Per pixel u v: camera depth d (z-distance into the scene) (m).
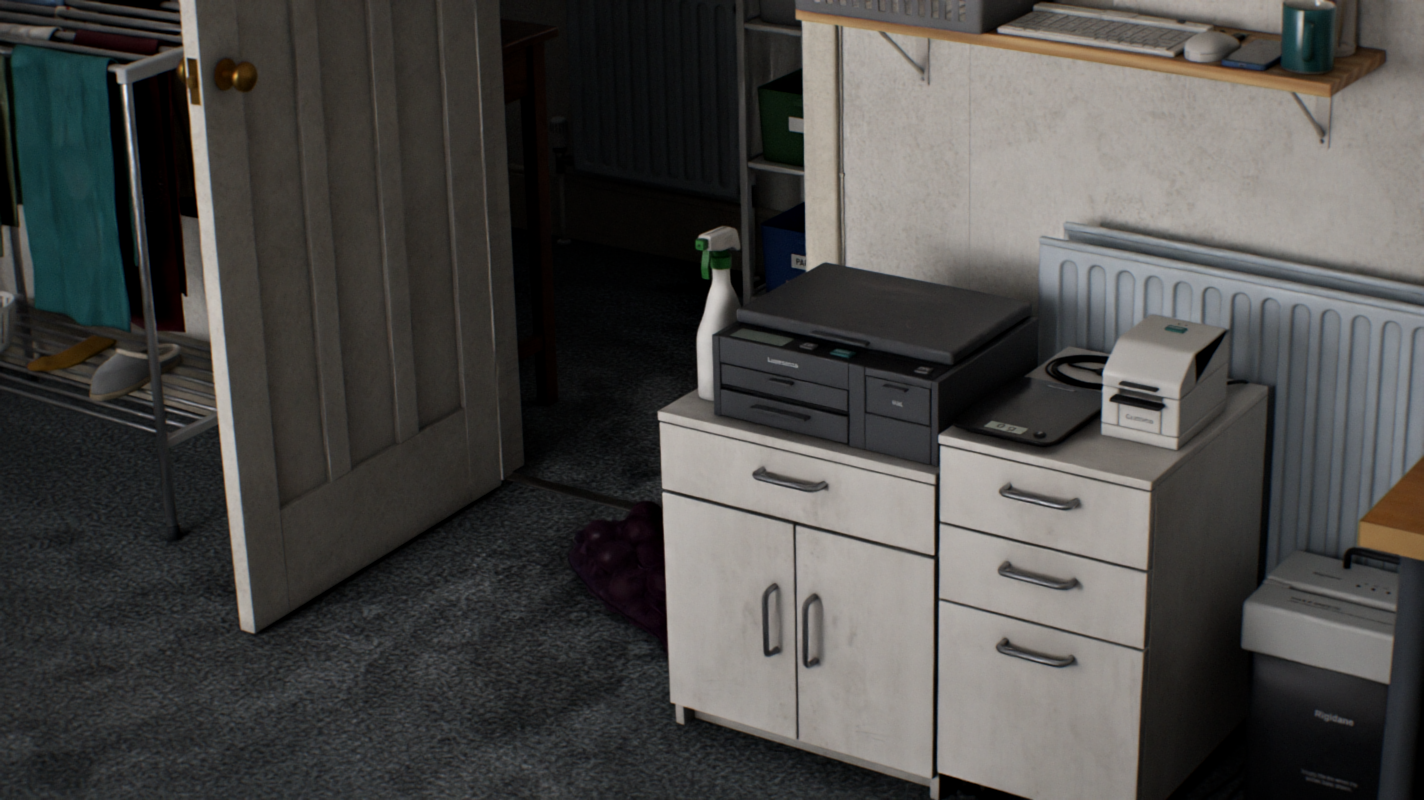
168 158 5.111
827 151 4.635
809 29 4.580
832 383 4.052
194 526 5.233
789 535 4.165
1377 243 4.124
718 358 4.159
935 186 4.555
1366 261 4.145
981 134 4.470
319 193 4.706
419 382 5.077
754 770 4.301
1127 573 3.824
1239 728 4.372
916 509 4.011
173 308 5.184
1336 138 4.105
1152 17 4.133
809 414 4.093
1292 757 4.046
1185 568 3.922
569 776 4.298
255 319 4.617
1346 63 3.934
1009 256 4.518
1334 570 4.067
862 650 4.159
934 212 4.574
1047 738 4.000
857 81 4.574
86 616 4.870
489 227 5.210
